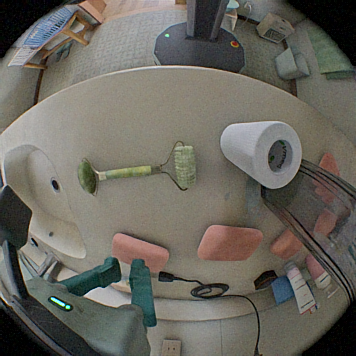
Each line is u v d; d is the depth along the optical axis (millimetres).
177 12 416
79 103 123
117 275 127
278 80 608
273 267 221
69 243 296
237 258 165
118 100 123
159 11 409
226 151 116
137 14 417
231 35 358
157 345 147
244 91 110
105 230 197
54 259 276
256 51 532
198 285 249
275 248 166
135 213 177
